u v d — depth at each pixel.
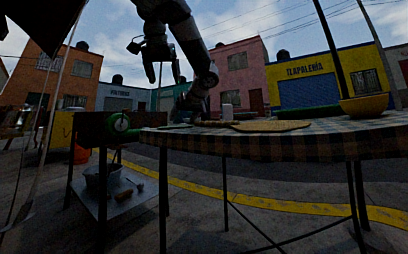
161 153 0.464
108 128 0.609
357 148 0.191
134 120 0.848
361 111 0.298
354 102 0.310
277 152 0.250
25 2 1.757
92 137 0.782
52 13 1.723
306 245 0.553
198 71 0.368
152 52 0.375
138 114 0.882
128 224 0.741
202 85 0.393
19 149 2.245
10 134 2.133
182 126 0.500
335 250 0.507
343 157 0.197
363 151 0.185
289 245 0.571
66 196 0.852
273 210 0.886
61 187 1.080
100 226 0.523
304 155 0.227
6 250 0.614
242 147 0.284
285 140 0.249
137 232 0.684
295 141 0.240
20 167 1.496
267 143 0.263
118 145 0.640
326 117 0.457
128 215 0.829
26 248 0.605
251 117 0.761
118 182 0.978
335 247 0.518
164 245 0.369
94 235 0.639
